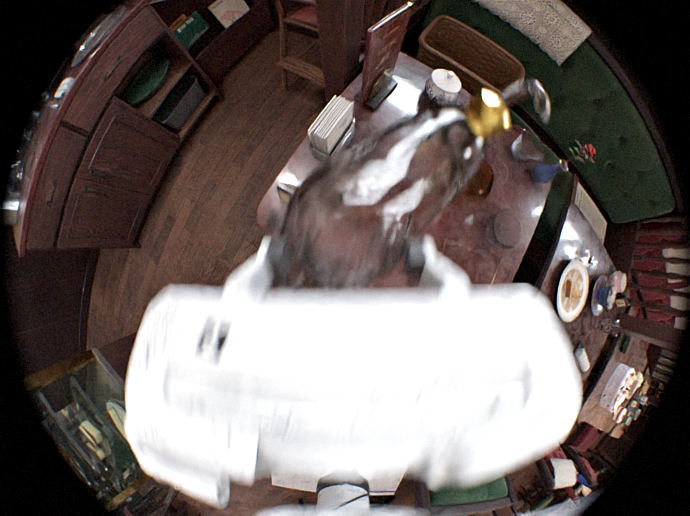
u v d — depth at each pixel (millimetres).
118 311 1123
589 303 503
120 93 651
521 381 66
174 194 1097
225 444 53
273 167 1100
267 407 66
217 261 1119
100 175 586
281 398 69
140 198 909
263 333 83
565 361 61
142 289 1119
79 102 301
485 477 492
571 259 494
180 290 1123
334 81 510
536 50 388
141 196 909
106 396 520
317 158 461
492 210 484
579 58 286
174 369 71
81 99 302
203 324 84
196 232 1109
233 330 83
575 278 490
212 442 52
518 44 418
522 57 457
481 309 88
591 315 506
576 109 456
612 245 690
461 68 454
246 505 1223
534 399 58
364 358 77
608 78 249
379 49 294
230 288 108
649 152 273
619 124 333
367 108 470
